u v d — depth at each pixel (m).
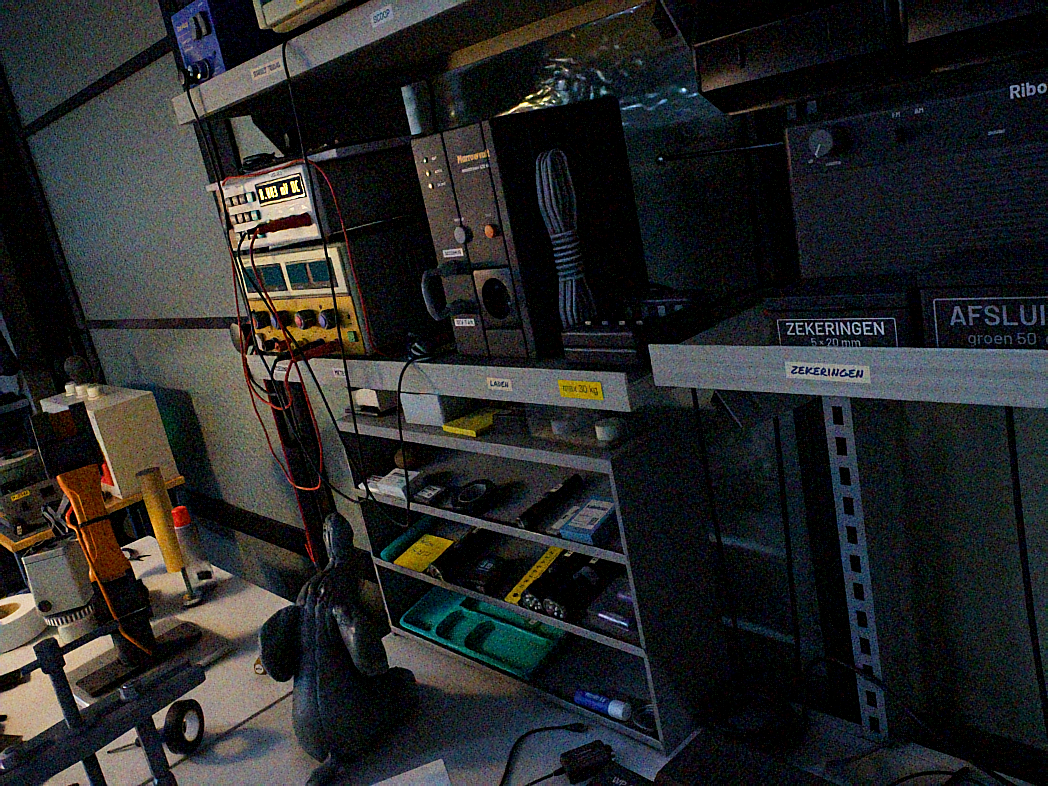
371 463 1.400
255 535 2.324
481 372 0.806
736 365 0.601
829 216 0.603
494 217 0.787
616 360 0.719
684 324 0.737
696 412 1.032
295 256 1.009
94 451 1.537
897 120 0.553
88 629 1.681
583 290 0.796
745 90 0.648
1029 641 0.952
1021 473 0.902
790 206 0.935
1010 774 1.019
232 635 1.565
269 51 0.888
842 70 0.596
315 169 0.949
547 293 0.809
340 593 1.166
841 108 0.584
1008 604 0.956
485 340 0.852
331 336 1.012
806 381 0.566
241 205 1.058
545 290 0.807
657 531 1.002
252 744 1.232
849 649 1.062
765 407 0.808
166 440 2.317
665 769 0.961
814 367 0.559
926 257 0.565
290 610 1.152
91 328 2.762
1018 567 0.935
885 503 0.944
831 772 0.959
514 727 1.148
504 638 1.311
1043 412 0.868
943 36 0.535
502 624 1.318
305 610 1.153
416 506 1.258
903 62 0.569
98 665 1.526
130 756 1.266
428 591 1.460
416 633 1.409
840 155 0.586
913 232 0.566
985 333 0.488
